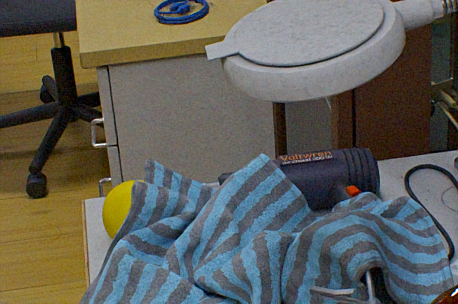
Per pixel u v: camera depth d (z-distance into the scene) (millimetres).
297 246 1090
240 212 1214
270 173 1240
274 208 1234
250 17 844
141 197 1171
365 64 769
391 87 1371
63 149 3154
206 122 2002
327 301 1074
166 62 1937
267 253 1082
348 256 1047
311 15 818
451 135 2004
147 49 1910
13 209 2917
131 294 1117
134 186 1188
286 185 1240
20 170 3076
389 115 1389
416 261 1125
